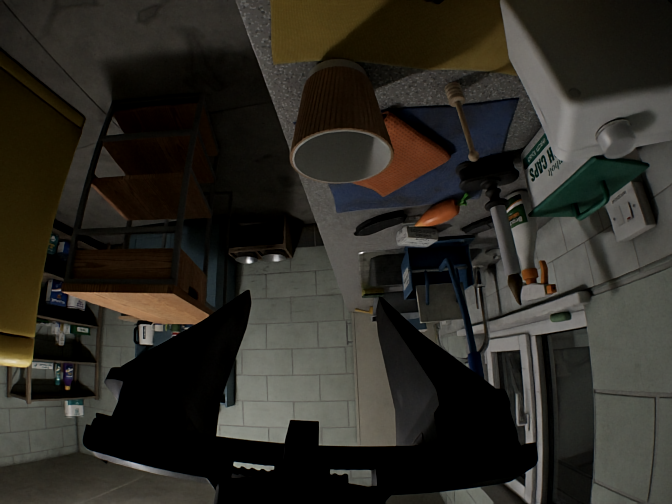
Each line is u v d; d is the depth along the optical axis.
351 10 0.251
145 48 1.074
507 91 0.344
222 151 1.856
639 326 0.437
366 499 0.078
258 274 2.907
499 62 0.300
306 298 2.793
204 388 0.119
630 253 0.456
